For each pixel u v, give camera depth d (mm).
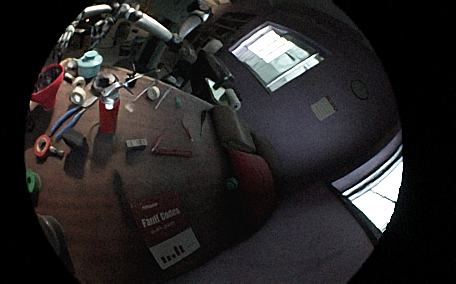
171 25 501
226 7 2302
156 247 191
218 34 2488
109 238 127
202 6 315
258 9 1257
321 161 789
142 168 282
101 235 116
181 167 384
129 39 1085
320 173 781
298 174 955
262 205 433
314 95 844
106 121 196
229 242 357
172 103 495
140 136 316
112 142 238
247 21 1651
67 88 116
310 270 75
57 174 79
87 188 142
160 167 327
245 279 140
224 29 2405
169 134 409
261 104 1346
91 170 166
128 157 262
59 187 75
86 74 167
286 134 1098
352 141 529
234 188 473
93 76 206
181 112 514
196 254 252
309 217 307
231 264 223
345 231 97
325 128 772
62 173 93
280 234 305
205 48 1867
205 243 295
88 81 193
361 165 312
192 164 426
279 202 760
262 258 208
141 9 2369
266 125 1283
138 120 331
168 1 244
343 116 603
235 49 1888
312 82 841
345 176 408
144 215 219
